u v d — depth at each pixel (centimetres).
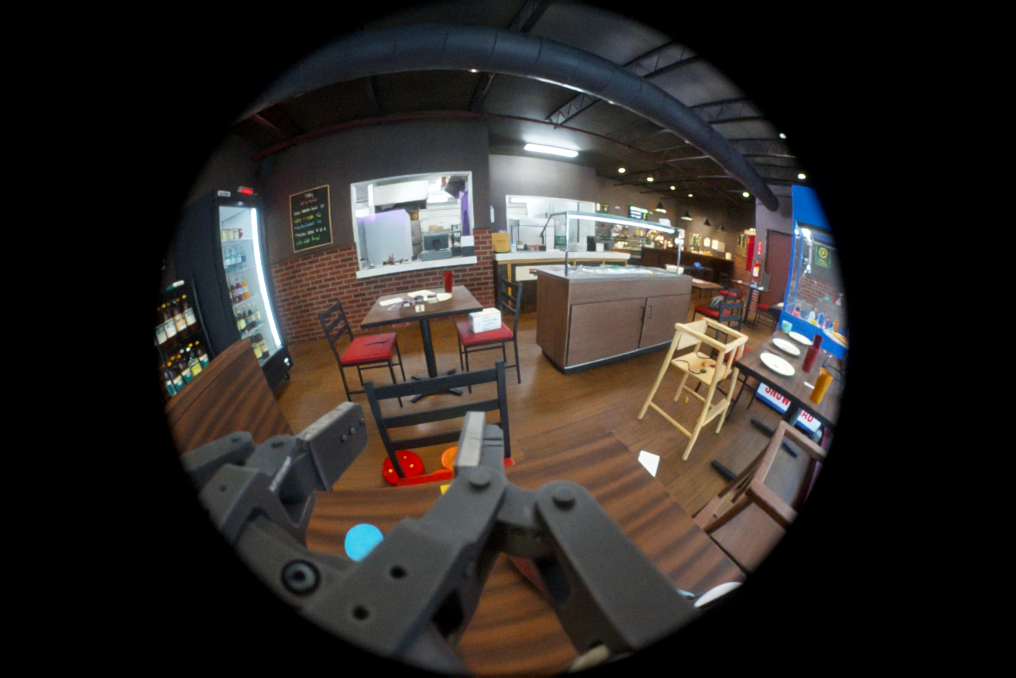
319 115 160.3
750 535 27.8
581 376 207.9
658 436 132.7
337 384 201.0
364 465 120.7
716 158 165.4
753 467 46.4
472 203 305.2
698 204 628.1
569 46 81.1
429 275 326.2
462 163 279.6
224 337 112.2
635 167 460.6
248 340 48.8
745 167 164.2
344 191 245.7
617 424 149.3
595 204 568.5
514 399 183.5
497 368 69.9
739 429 117.1
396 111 215.4
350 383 203.6
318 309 290.3
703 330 126.3
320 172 221.6
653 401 166.1
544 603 19.7
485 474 5.1
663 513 30.0
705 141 142.6
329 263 274.2
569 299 178.4
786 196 204.4
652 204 691.4
